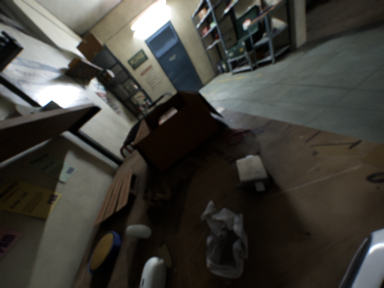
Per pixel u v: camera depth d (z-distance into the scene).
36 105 0.530
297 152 0.207
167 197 0.287
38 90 0.644
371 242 0.084
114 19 2.916
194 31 3.512
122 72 1.946
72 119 0.503
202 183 0.283
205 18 3.220
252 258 0.149
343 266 0.109
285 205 0.167
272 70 2.162
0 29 0.686
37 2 1.687
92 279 0.269
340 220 0.129
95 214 0.480
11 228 0.281
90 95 1.191
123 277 0.230
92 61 1.669
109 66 2.296
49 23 1.556
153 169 0.475
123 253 0.272
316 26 2.395
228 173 0.260
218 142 0.356
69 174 0.497
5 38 0.421
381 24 1.351
